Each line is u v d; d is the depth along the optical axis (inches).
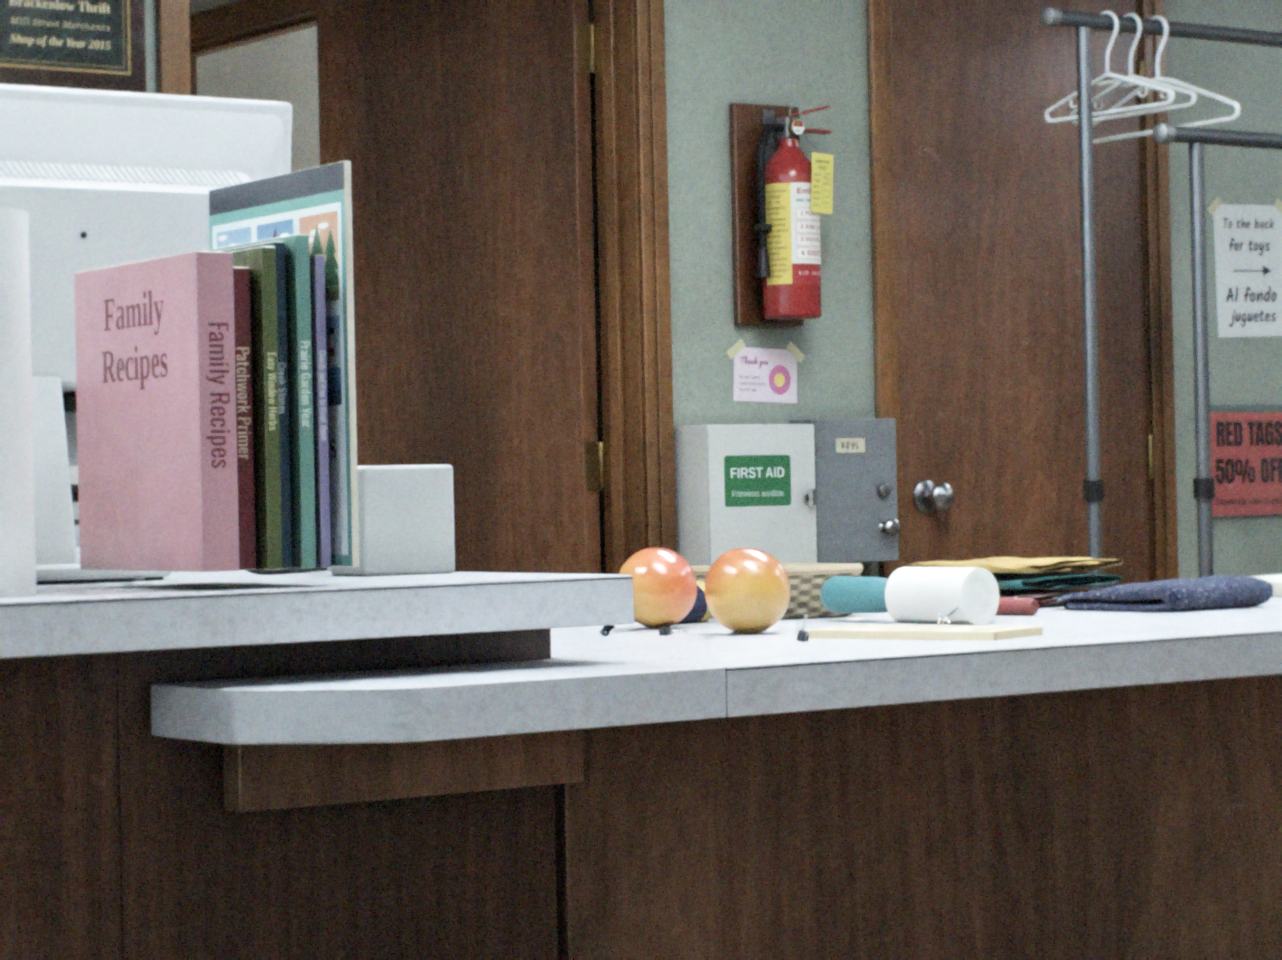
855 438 226.18
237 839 92.35
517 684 88.04
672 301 220.09
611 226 220.05
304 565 90.15
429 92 236.42
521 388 227.23
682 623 122.48
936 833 109.04
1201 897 116.99
